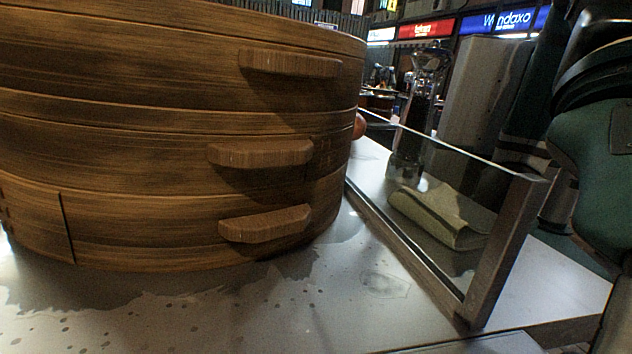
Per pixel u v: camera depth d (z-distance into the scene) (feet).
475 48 1.977
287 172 0.943
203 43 0.688
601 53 0.478
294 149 0.818
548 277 1.127
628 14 0.487
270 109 0.825
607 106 0.454
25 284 0.800
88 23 0.632
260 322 0.779
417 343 0.777
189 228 0.862
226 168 0.830
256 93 0.786
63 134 0.728
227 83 0.743
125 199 0.795
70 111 0.703
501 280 0.777
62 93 0.688
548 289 1.058
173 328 0.731
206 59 0.704
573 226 0.375
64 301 0.765
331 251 1.115
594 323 0.990
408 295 0.942
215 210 0.867
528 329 0.890
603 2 0.572
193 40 0.680
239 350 0.698
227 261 0.954
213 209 0.863
